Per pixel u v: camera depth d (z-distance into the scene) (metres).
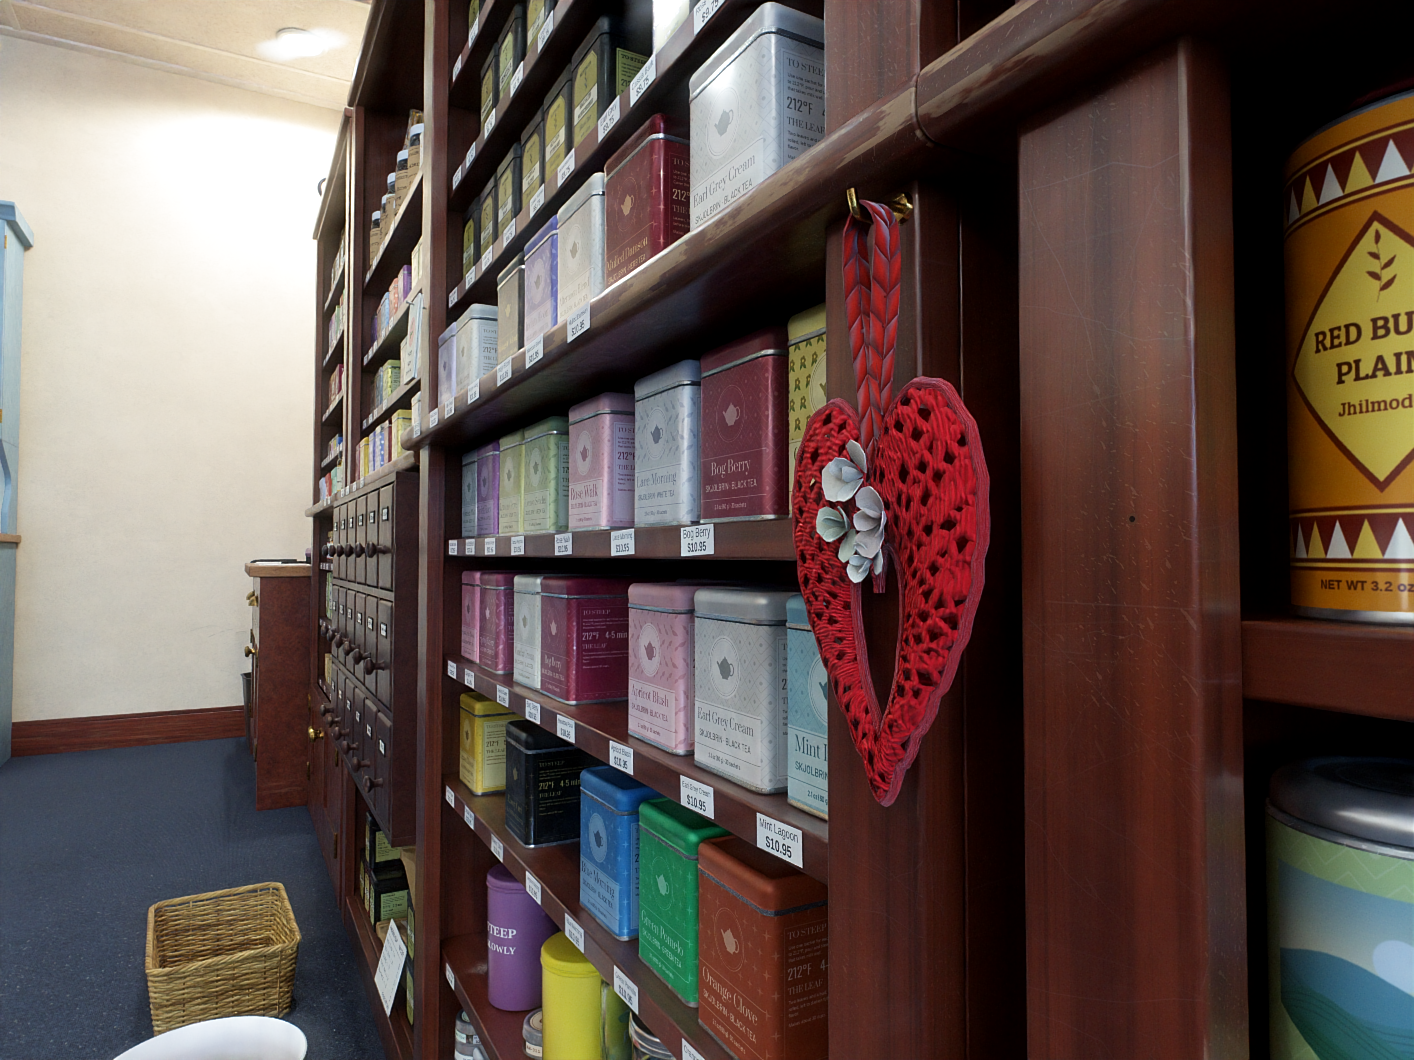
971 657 0.307
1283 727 0.293
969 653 0.307
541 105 0.839
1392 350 0.209
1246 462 0.287
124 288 3.628
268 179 3.898
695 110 0.461
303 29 3.438
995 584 0.314
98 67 3.606
